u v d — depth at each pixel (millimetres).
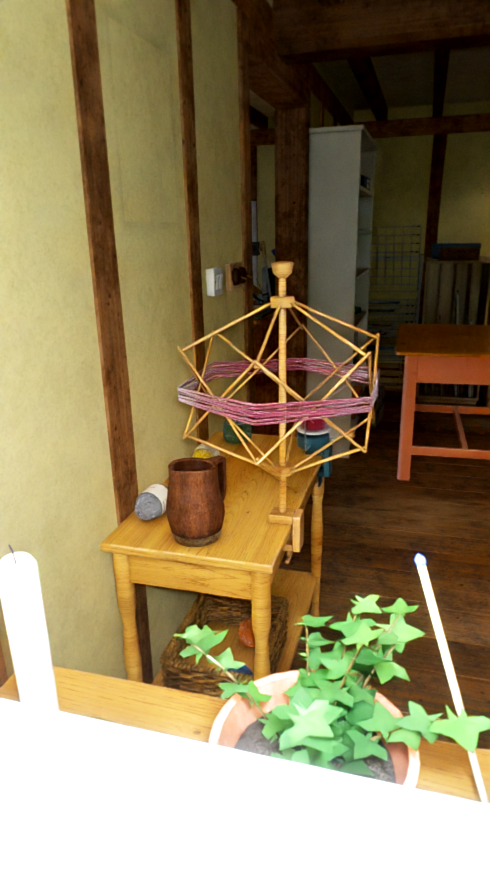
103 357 1314
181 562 1338
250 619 1748
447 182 5025
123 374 1409
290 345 3597
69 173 1155
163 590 1761
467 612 2265
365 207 4141
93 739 196
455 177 4997
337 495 3281
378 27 2358
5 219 990
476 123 4825
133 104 1379
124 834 165
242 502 1536
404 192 5138
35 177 1057
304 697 279
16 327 1036
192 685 1527
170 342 1681
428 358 3202
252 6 2151
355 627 346
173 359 1710
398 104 4833
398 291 5412
